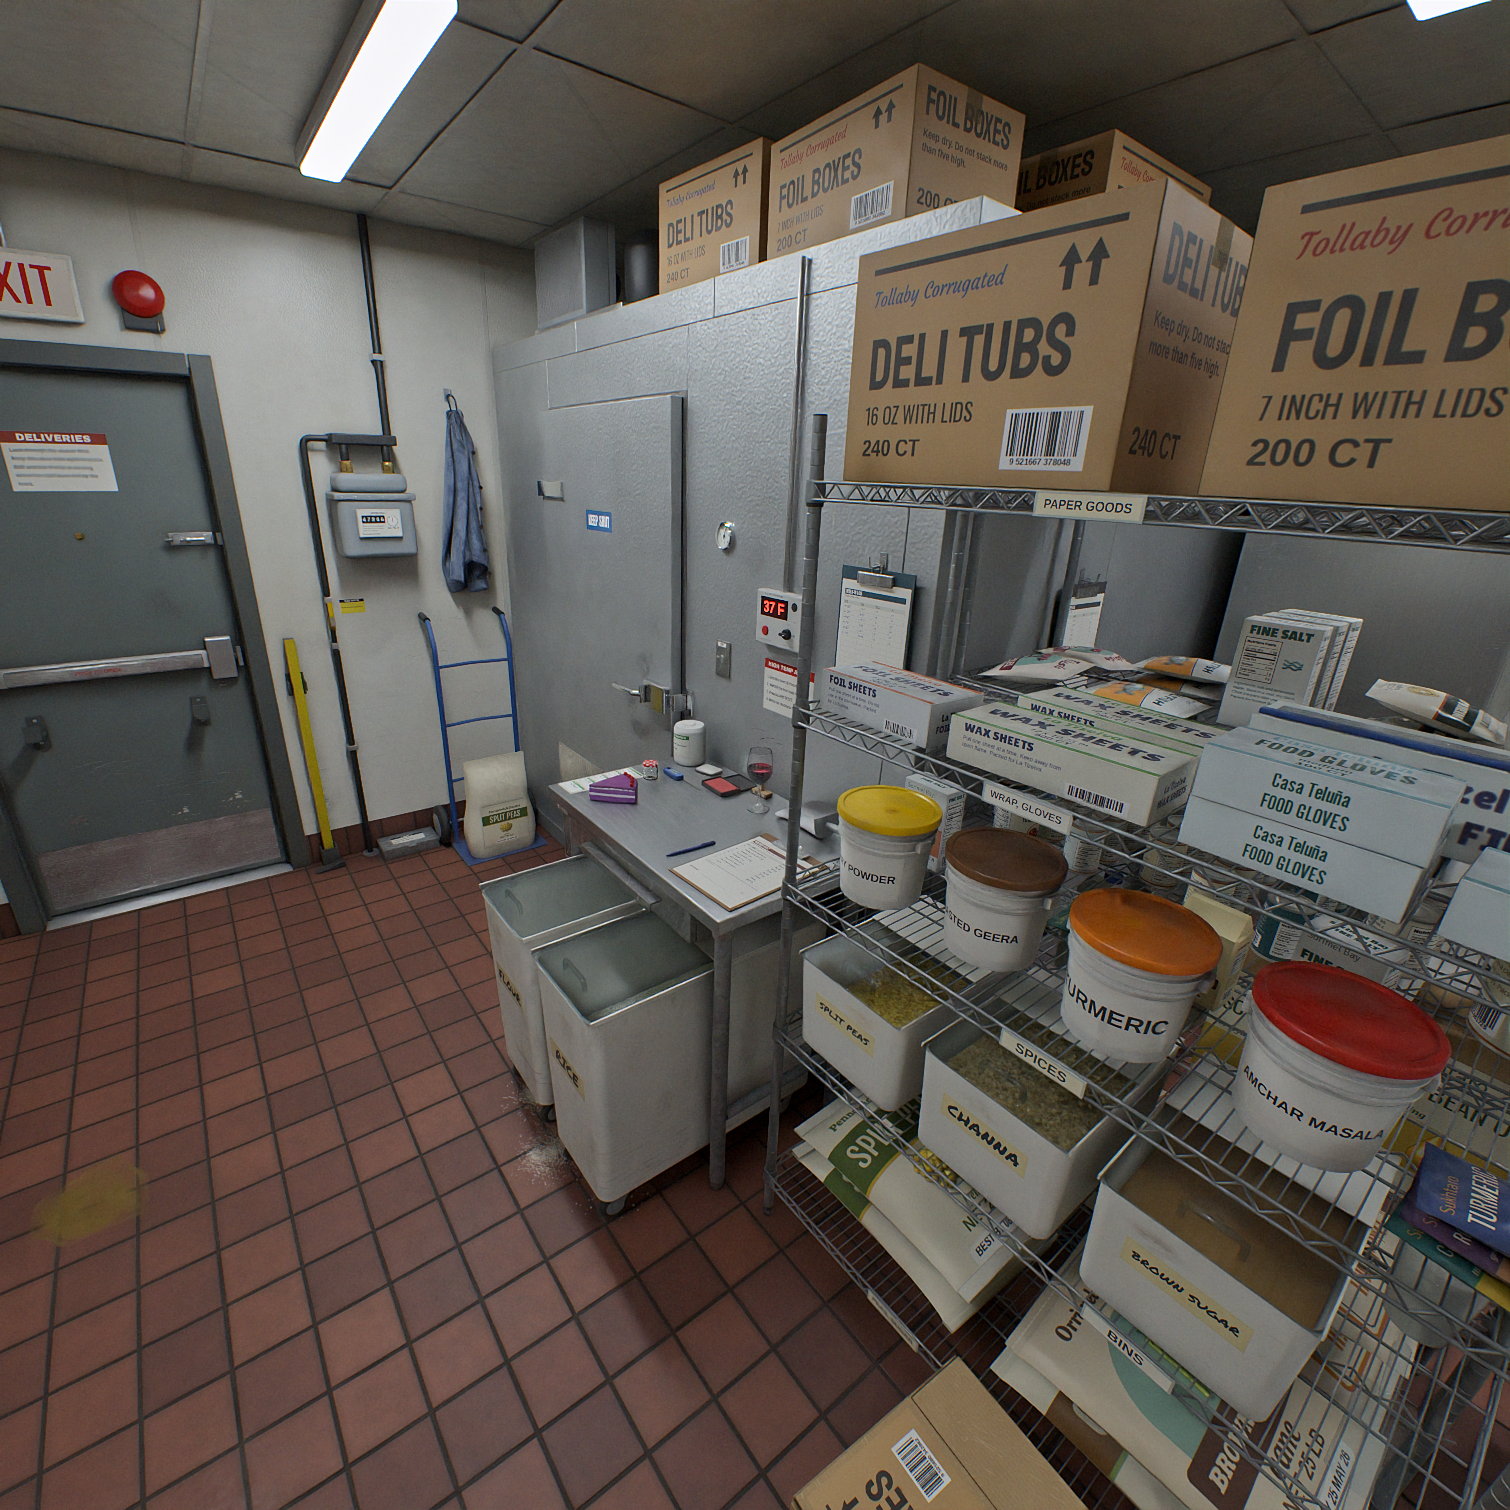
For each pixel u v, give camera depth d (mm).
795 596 1904
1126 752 974
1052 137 1973
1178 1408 1159
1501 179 575
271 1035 2377
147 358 2524
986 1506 1122
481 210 2706
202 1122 2043
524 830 3606
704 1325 1603
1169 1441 1128
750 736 2237
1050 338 901
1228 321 951
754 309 1855
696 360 2083
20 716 2668
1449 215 605
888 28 1525
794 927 1874
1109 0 1393
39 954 2706
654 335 2220
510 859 3540
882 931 1691
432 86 1820
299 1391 1443
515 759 3538
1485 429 614
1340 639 1291
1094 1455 1215
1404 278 637
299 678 3104
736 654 2211
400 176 2403
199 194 2478
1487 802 825
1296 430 727
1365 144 1881
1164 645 2424
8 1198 1789
